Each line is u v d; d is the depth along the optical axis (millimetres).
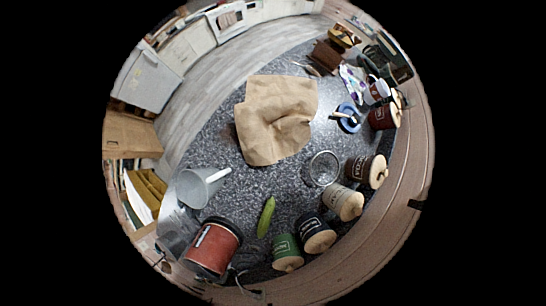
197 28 613
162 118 1261
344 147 325
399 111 160
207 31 808
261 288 160
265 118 285
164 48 476
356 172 258
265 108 263
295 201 320
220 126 329
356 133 327
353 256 116
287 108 281
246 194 321
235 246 245
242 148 294
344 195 225
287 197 320
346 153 325
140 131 838
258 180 323
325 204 298
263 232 280
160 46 372
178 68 1018
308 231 228
